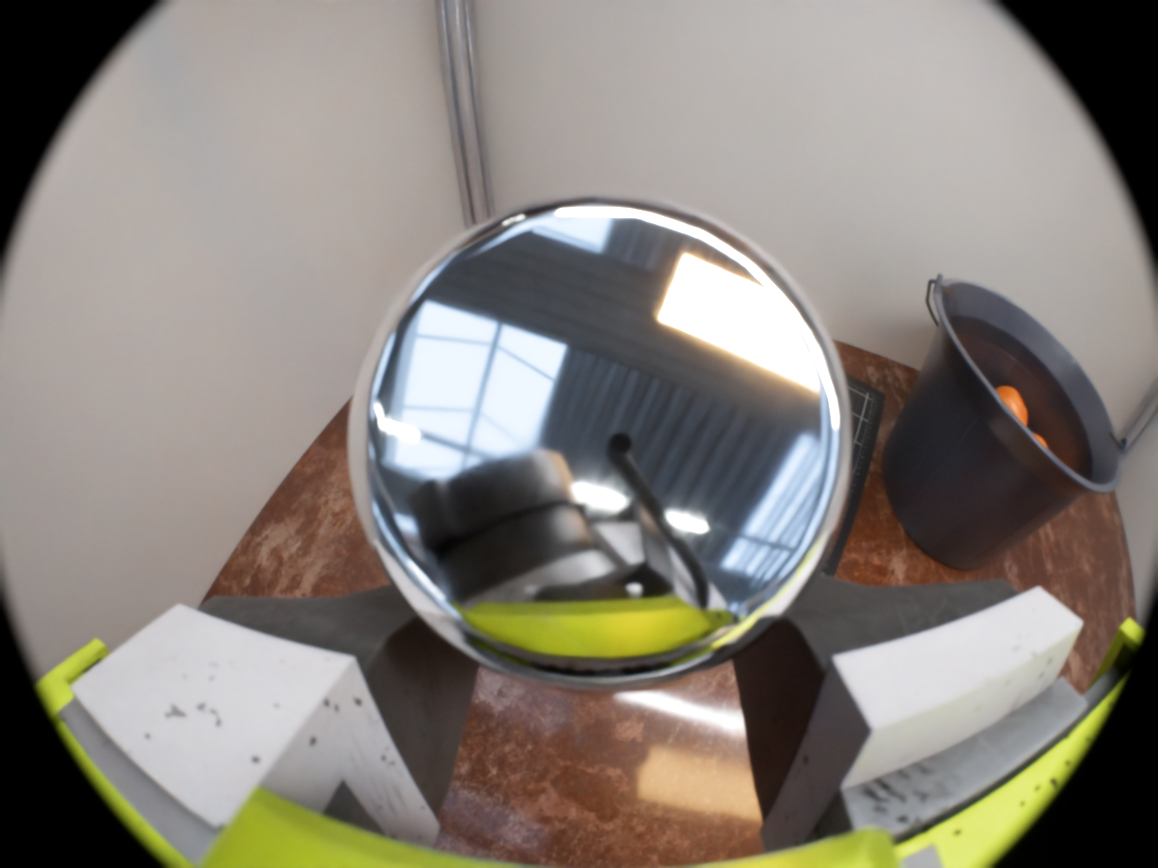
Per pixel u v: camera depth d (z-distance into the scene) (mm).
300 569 409
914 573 377
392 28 365
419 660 55
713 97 442
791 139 442
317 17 263
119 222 189
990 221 362
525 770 291
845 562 398
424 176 563
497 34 452
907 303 525
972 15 162
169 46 133
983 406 265
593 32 420
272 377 434
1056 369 310
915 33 240
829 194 474
